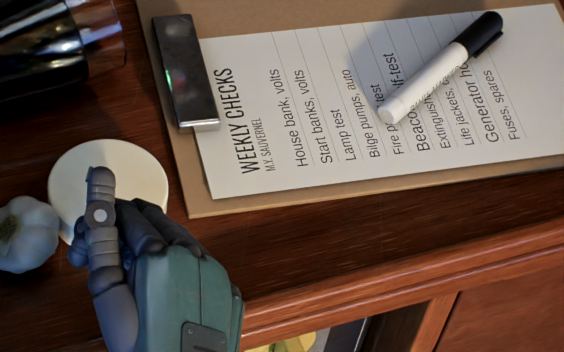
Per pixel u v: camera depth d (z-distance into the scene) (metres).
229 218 0.873
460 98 0.952
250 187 0.882
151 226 0.729
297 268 0.857
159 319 0.691
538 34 1.000
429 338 0.984
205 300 0.712
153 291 0.696
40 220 0.807
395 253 0.873
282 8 0.983
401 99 0.923
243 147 0.901
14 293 0.820
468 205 0.904
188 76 0.917
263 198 0.881
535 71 0.976
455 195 0.907
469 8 1.007
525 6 1.016
